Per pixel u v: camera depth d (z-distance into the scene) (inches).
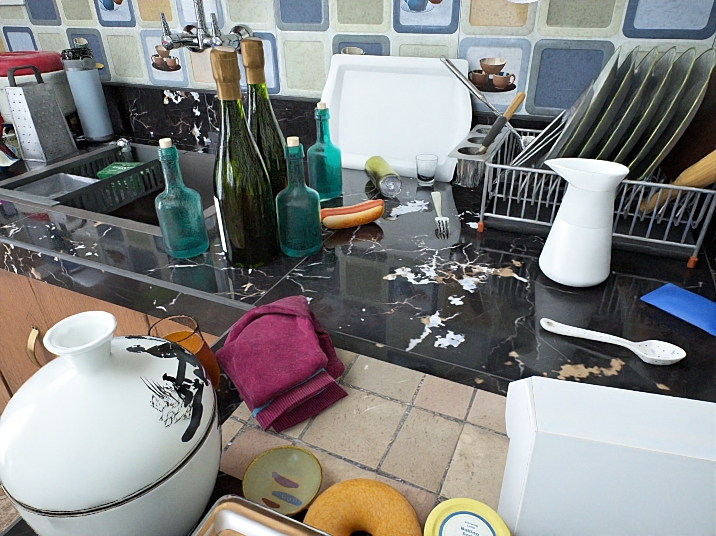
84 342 13.26
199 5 46.40
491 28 39.19
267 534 11.69
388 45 43.22
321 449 18.66
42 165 49.56
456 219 36.65
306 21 45.41
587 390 12.68
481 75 41.16
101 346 12.49
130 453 12.01
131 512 12.38
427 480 17.42
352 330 25.09
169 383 13.42
